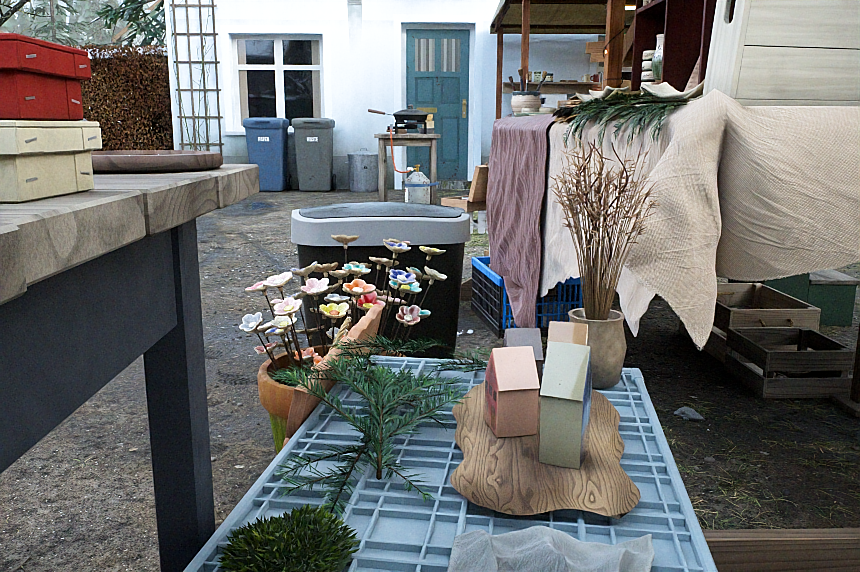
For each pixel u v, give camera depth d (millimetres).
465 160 9569
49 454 1817
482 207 3671
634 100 1400
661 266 988
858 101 1128
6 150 311
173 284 604
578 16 8508
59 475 1709
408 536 613
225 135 9278
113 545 1425
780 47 1068
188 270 618
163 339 618
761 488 1659
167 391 628
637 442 797
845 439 1921
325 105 9227
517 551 568
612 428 748
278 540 534
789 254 1028
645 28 3216
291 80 9334
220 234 5493
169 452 639
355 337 1040
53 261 295
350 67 9147
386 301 1410
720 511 1559
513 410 720
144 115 9279
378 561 566
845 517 1537
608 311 939
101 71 9150
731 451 1832
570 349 656
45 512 1545
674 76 2867
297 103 9394
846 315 3003
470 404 812
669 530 620
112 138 9415
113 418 2042
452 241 1791
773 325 2482
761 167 986
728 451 1848
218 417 2051
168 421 633
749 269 1050
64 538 1448
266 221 6247
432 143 6745
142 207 392
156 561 1373
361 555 571
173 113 9206
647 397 905
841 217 1014
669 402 2175
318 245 1750
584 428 659
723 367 2494
